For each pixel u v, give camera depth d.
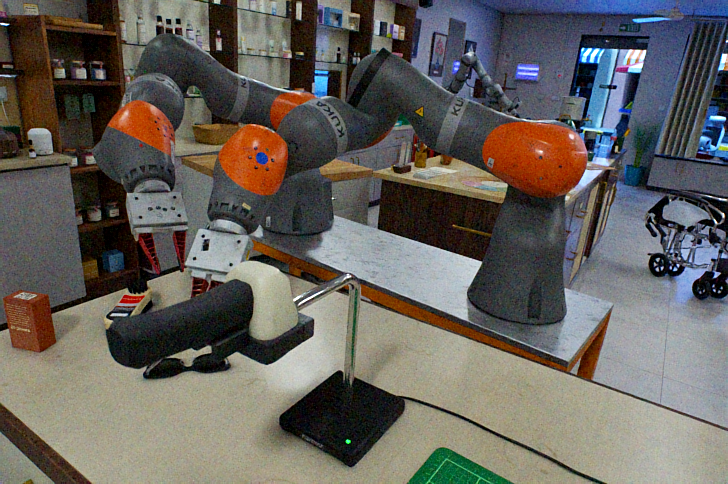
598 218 3.849
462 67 3.706
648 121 7.685
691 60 6.630
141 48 3.115
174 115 1.121
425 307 1.166
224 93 1.341
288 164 1.029
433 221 2.439
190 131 3.587
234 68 3.466
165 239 3.114
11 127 2.478
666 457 0.695
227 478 0.605
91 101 2.821
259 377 0.806
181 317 0.394
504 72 8.699
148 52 1.229
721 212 3.410
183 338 0.395
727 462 0.694
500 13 8.308
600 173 3.064
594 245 4.127
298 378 0.811
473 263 1.444
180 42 1.240
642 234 5.122
